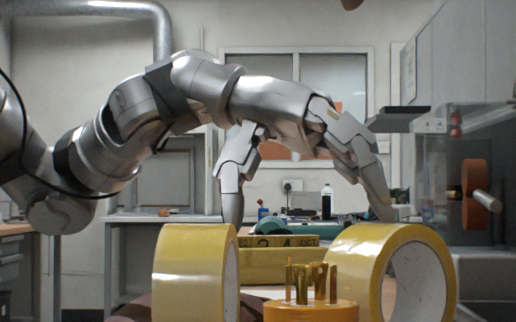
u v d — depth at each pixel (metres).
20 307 6.365
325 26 7.704
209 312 0.706
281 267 1.412
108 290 6.997
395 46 7.669
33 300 6.369
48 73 7.760
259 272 1.403
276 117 0.830
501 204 0.942
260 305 0.867
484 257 0.947
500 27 3.027
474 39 3.449
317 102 0.821
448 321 0.784
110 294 7.008
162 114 0.864
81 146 0.920
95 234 7.714
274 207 7.677
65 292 7.708
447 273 0.785
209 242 0.726
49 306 6.579
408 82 5.283
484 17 3.259
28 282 6.368
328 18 7.705
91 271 7.706
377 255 0.729
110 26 7.755
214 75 0.860
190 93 0.863
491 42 3.161
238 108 0.851
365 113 7.730
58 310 6.240
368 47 7.677
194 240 0.728
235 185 0.840
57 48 7.763
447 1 4.033
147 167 7.572
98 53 7.752
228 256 0.785
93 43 7.756
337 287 0.742
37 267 6.369
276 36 7.714
